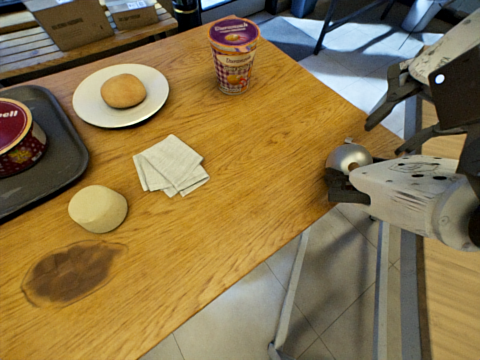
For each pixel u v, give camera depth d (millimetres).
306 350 1005
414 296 312
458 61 144
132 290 275
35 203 332
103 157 373
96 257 293
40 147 357
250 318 1063
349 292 1120
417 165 226
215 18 2242
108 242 303
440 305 286
